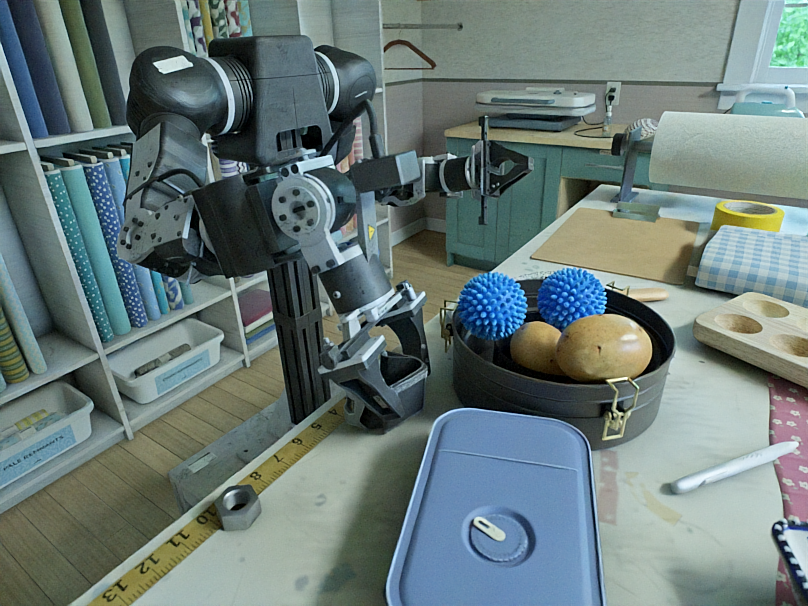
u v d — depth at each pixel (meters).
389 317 0.507
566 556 0.313
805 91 2.234
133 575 0.361
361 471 0.445
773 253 0.724
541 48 2.842
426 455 0.399
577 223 1.001
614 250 0.871
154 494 1.598
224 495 0.403
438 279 2.967
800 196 0.942
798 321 0.588
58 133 1.451
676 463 0.440
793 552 0.322
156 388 1.903
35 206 1.482
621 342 0.418
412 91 3.267
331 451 0.468
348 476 0.440
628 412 0.415
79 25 1.422
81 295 1.568
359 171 0.404
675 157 1.005
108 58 1.509
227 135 0.740
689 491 0.413
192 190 0.496
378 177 0.401
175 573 0.363
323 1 2.464
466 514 0.344
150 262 0.532
